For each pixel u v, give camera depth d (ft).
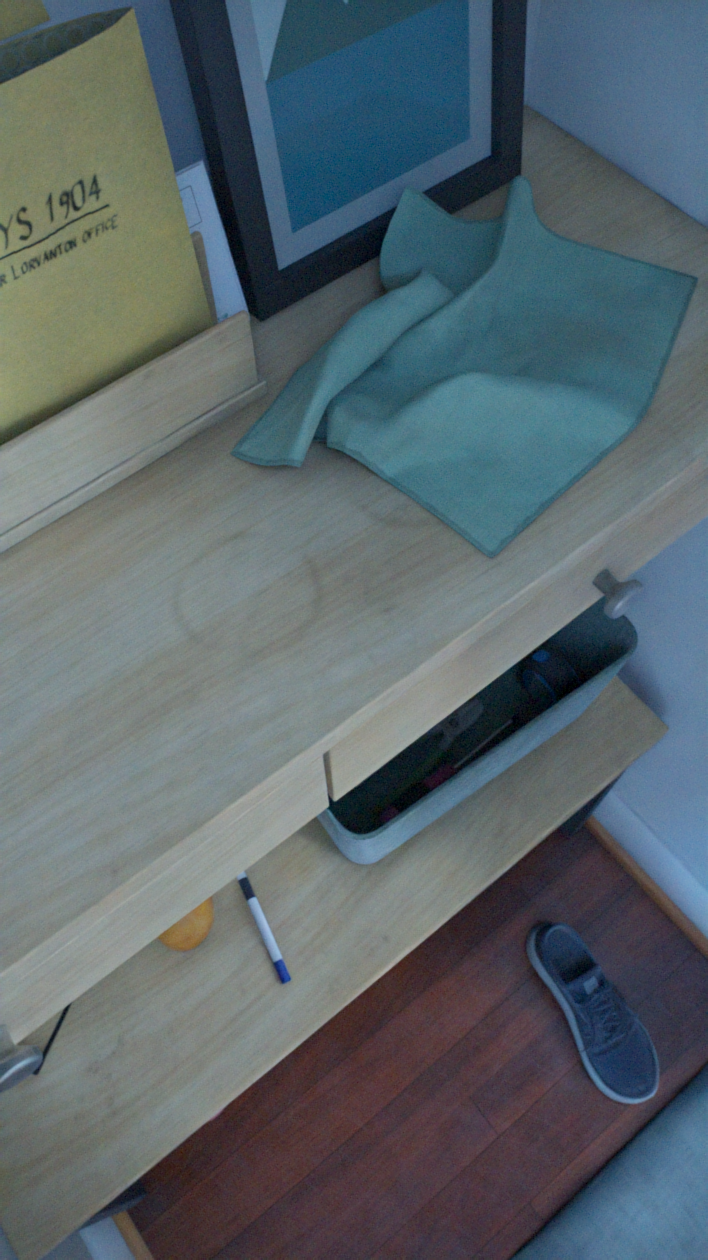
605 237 2.150
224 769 1.560
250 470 1.853
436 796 2.780
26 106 1.281
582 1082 4.183
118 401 1.688
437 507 1.794
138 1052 2.938
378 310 1.822
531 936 4.425
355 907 3.138
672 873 4.318
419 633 1.673
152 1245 3.920
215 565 1.750
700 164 2.082
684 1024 4.287
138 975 3.048
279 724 1.597
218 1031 2.963
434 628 1.678
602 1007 4.083
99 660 1.661
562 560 1.740
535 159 2.287
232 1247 3.912
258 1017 2.981
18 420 1.651
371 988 4.393
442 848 3.226
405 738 1.937
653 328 2.006
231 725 1.598
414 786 3.246
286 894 3.163
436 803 2.910
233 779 1.552
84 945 1.569
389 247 2.062
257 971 3.047
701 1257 3.840
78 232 1.461
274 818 1.746
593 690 3.054
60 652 1.670
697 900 4.261
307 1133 4.111
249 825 1.677
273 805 1.682
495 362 1.968
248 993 3.016
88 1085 2.896
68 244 1.463
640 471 1.832
